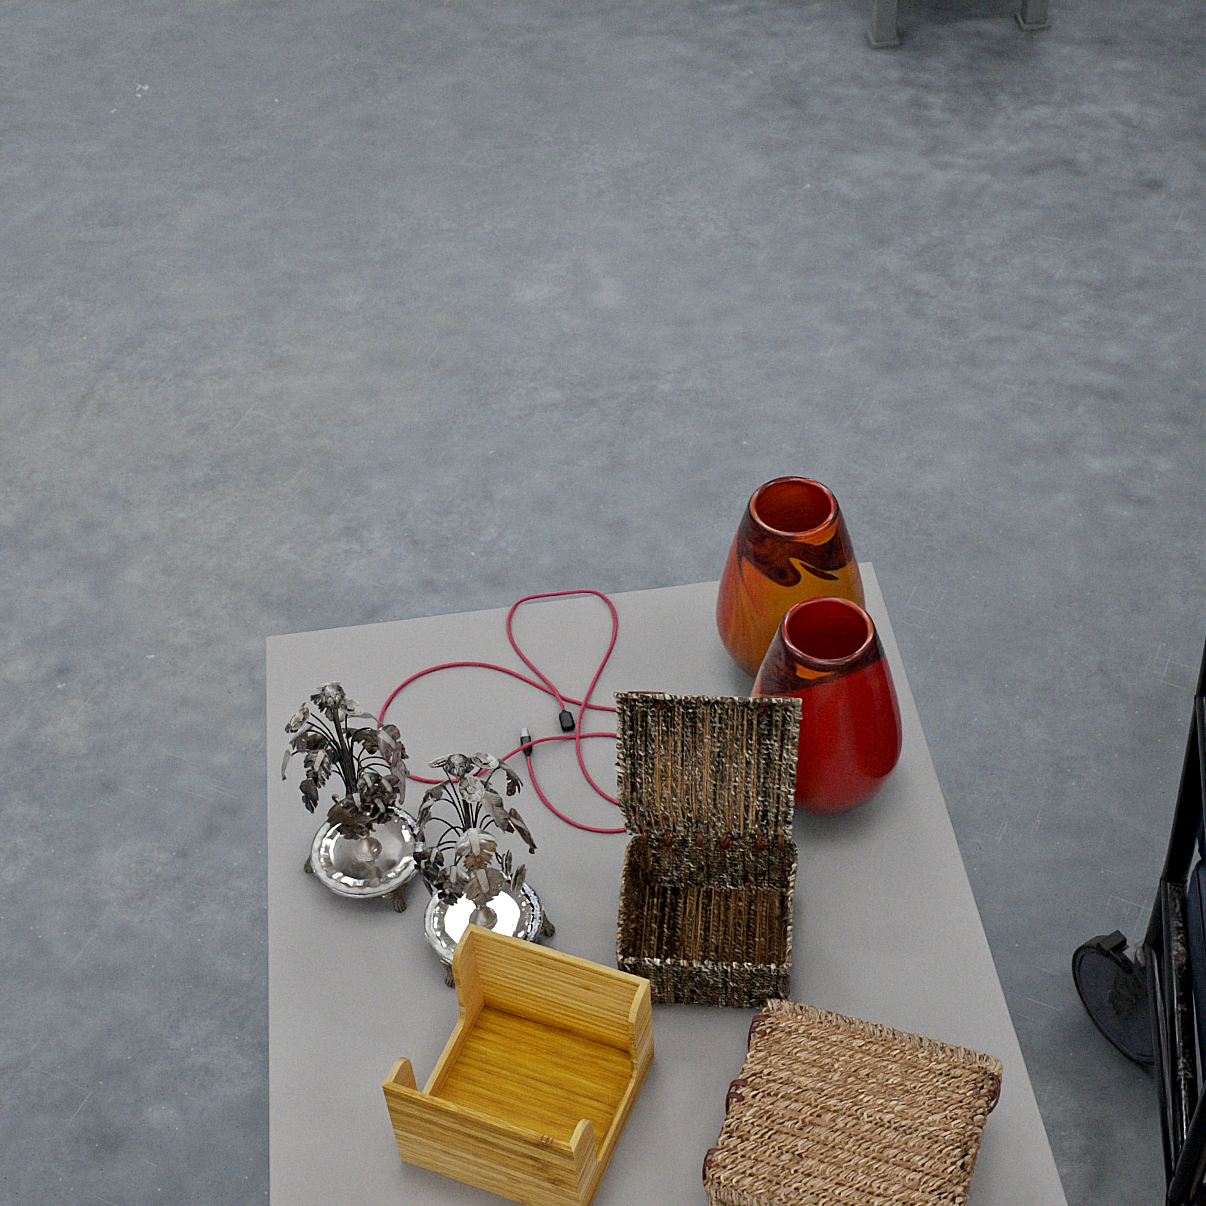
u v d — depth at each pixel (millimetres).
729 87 4599
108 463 3821
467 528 3644
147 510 3724
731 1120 1717
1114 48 4623
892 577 3500
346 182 4422
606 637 2250
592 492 3691
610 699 2187
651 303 4067
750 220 4242
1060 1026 2869
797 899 1992
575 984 1825
